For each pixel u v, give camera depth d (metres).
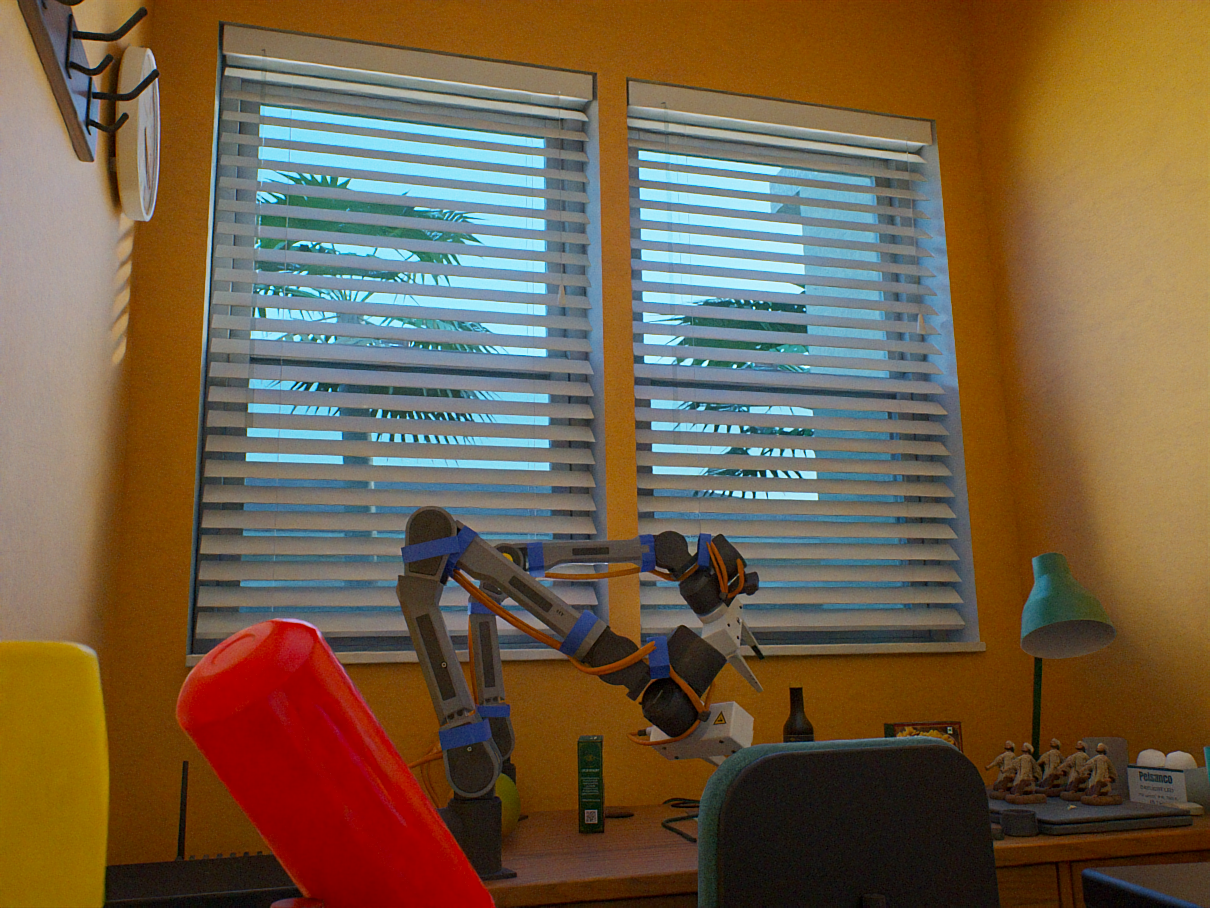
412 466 1.992
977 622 2.202
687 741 1.331
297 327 1.961
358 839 0.477
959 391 2.291
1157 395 1.911
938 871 1.219
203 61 1.964
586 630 1.313
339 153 2.033
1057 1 2.200
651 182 2.234
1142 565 1.930
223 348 1.913
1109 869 0.809
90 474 1.483
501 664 1.910
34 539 1.161
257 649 0.466
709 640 1.796
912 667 2.137
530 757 1.894
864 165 2.508
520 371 2.149
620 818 1.728
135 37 1.744
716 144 2.406
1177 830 1.499
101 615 1.618
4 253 0.998
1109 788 1.613
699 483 2.126
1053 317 2.178
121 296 1.697
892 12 2.432
